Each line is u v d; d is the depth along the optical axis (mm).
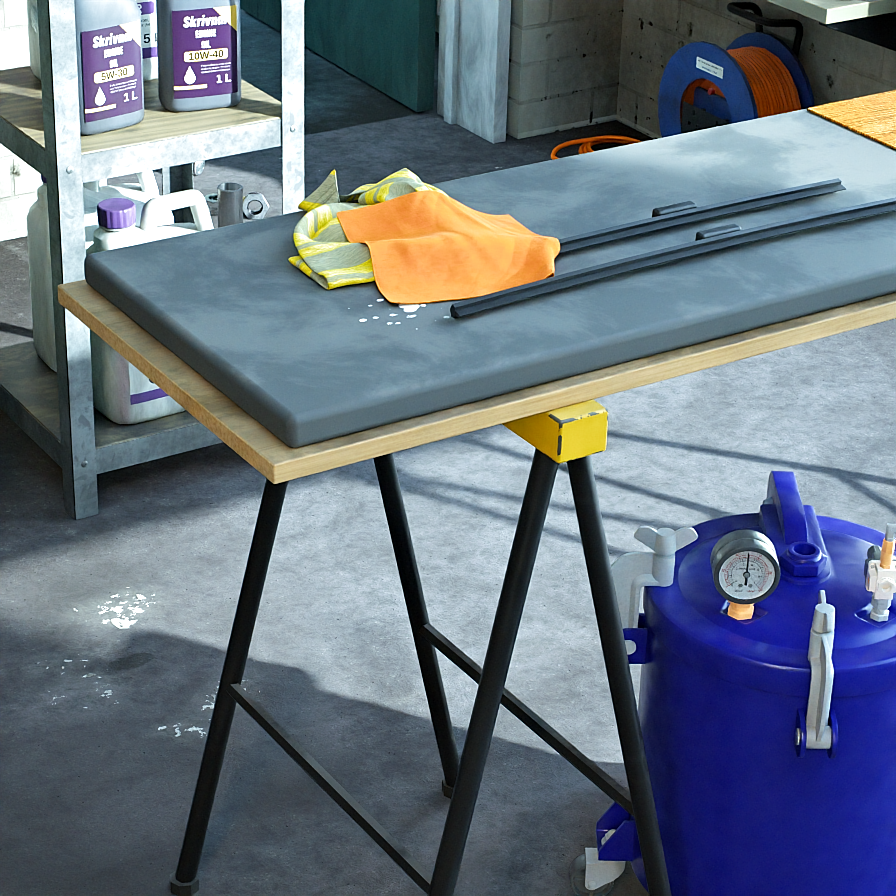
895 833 2293
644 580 2280
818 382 3611
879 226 2168
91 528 3141
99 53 2953
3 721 2726
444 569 3068
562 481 3297
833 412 3518
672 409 3513
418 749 2697
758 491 3285
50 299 3280
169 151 3011
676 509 3232
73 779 2626
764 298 2014
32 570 3038
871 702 2187
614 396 3548
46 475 3273
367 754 2686
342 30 4875
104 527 3145
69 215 2966
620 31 4602
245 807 2588
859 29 3801
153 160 3003
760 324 2020
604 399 3538
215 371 1875
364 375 1851
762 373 3635
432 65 4648
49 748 2679
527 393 1898
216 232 2112
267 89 4803
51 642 2883
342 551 3104
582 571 3073
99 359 3175
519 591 1971
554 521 3192
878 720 2201
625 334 1940
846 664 2163
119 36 2964
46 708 2752
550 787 2637
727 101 4105
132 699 2774
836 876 2275
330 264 2025
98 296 2051
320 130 4587
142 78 3021
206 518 3175
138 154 2988
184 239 2095
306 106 4714
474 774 2026
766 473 3335
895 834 2293
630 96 4628
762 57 4144
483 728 2011
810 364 3669
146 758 2667
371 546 3118
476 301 1957
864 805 2245
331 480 3282
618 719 2112
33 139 2985
